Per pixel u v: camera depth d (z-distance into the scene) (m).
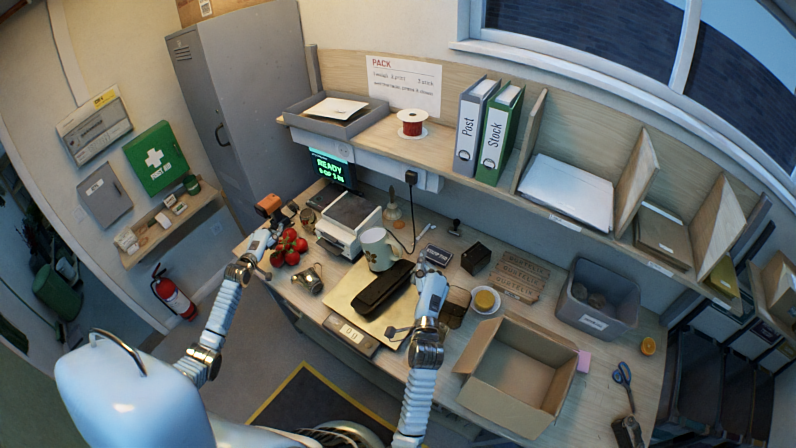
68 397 0.122
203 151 1.626
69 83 0.721
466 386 0.641
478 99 0.590
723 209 0.369
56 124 0.750
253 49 0.919
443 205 1.246
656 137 0.515
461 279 1.020
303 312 0.967
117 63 0.926
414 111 0.901
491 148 0.648
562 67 0.607
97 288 2.053
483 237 1.152
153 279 1.580
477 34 0.794
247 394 1.502
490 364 0.784
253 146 1.125
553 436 0.589
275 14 0.912
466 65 0.764
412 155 0.831
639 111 0.538
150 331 1.777
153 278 1.497
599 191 0.642
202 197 1.540
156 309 1.651
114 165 1.141
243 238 2.193
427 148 0.854
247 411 1.421
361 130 0.949
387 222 1.246
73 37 0.634
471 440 1.144
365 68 0.985
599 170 0.691
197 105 1.061
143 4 0.874
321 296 1.007
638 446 0.418
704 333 0.624
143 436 0.129
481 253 1.003
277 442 0.311
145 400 0.154
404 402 0.587
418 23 0.788
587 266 0.857
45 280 1.425
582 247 0.914
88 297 1.964
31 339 0.977
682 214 0.550
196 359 0.605
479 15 0.745
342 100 1.042
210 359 0.621
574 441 0.559
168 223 1.367
